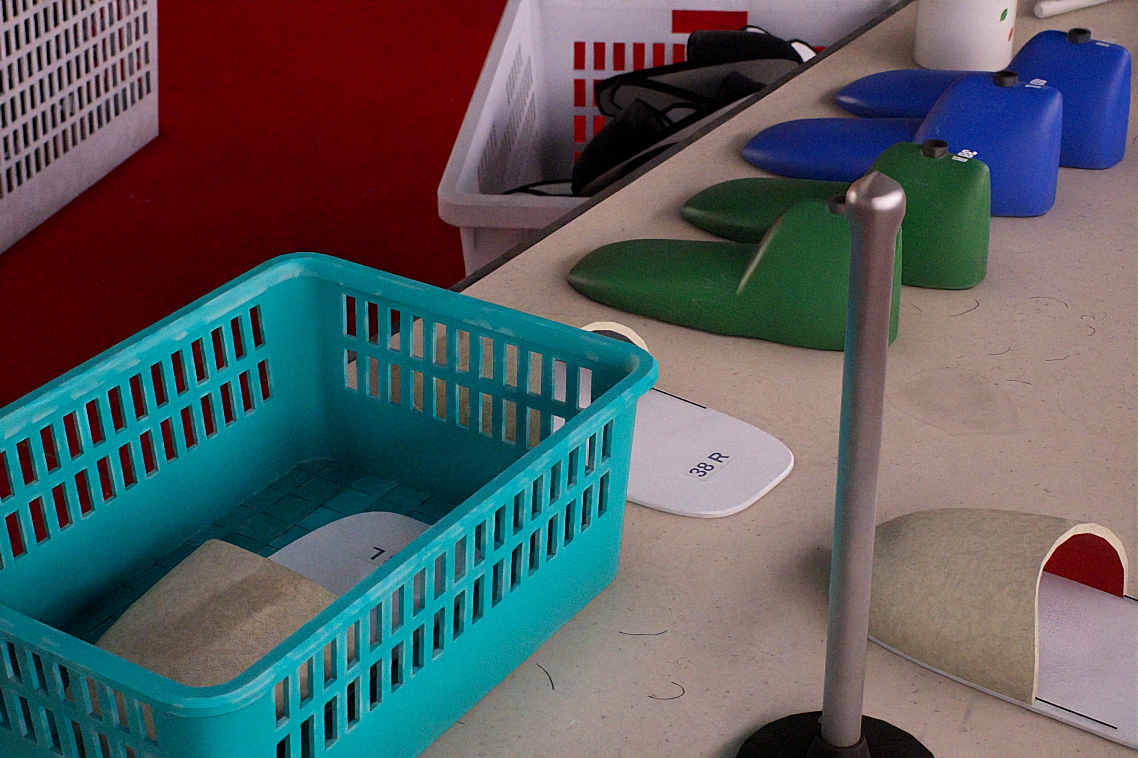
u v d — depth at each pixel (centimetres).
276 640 99.8
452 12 441.3
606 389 109.8
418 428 118.5
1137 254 147.9
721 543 115.7
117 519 110.9
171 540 114.9
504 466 115.8
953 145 153.0
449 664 99.2
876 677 104.8
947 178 140.8
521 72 288.6
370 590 89.3
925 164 141.7
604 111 264.5
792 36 298.8
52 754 92.1
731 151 165.5
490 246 236.4
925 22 179.1
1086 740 100.2
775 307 135.3
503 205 231.2
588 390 130.4
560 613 107.9
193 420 114.6
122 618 102.3
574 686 104.4
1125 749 99.6
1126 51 158.0
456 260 333.6
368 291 116.8
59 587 108.3
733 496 119.2
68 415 290.8
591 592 110.4
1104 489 120.2
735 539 116.0
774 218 148.1
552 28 301.7
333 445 122.9
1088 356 134.5
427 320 115.2
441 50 420.6
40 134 342.1
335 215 349.7
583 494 113.3
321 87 402.9
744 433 125.4
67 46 373.4
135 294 324.1
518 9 289.2
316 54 419.4
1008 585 102.7
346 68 412.1
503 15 287.2
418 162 369.5
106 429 108.9
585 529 107.2
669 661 106.1
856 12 296.3
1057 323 138.6
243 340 116.9
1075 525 105.7
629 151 241.3
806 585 112.0
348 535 115.3
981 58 178.3
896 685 104.2
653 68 255.8
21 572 105.8
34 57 335.5
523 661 106.3
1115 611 108.8
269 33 430.9
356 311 118.0
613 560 111.5
